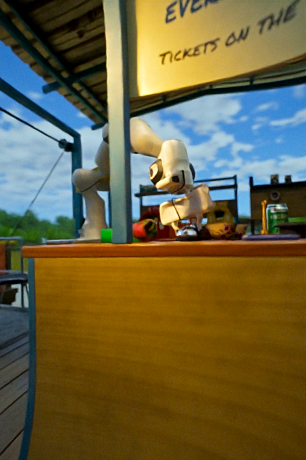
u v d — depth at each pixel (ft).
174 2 1.920
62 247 2.022
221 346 1.642
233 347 1.619
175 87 1.908
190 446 1.697
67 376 1.991
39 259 2.088
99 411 1.902
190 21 1.882
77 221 9.787
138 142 3.339
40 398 2.062
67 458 1.970
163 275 1.765
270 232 2.725
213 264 1.663
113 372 1.872
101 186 4.555
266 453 1.569
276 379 1.544
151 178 2.982
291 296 1.523
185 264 1.719
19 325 8.350
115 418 1.862
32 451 2.060
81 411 1.948
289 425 1.530
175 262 1.740
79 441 1.946
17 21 7.886
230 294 1.629
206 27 1.846
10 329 8.003
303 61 10.016
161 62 1.944
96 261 1.927
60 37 8.276
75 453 1.952
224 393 1.633
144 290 1.807
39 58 8.097
